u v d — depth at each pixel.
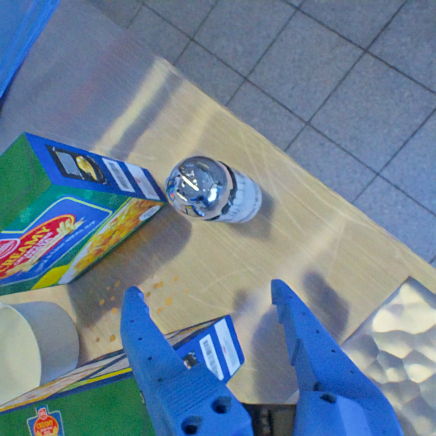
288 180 0.280
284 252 0.279
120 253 0.332
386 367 0.252
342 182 1.129
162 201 0.306
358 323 0.259
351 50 1.134
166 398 0.106
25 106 0.379
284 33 1.210
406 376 0.247
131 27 1.425
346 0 1.144
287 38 1.206
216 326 0.261
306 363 0.133
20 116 0.381
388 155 1.086
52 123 0.365
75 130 0.355
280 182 0.282
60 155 0.219
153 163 0.323
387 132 1.089
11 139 0.384
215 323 0.263
